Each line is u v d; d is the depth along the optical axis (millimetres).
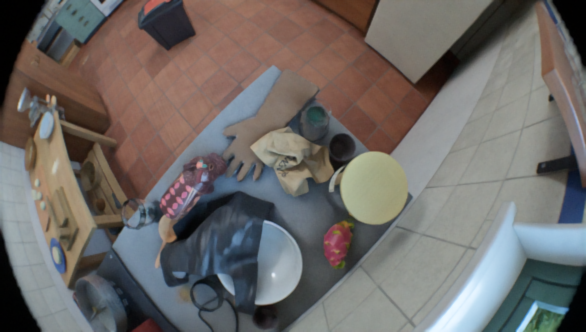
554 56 76
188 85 1564
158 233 583
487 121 466
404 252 424
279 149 535
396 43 1322
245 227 486
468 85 845
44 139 697
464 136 556
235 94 1547
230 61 1585
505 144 329
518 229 193
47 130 637
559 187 139
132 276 562
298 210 593
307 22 1633
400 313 282
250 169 597
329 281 567
